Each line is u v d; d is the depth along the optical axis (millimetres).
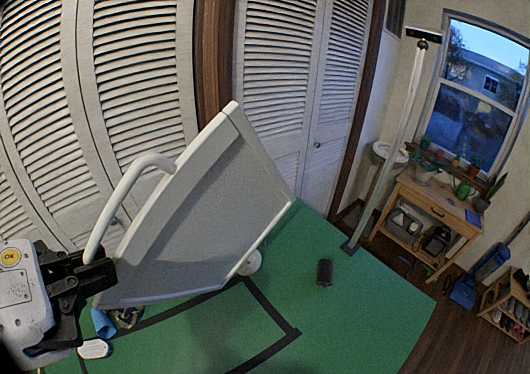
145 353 268
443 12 790
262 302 496
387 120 1525
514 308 606
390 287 548
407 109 381
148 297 173
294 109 856
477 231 844
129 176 99
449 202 1056
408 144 1410
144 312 376
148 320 359
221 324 417
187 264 219
